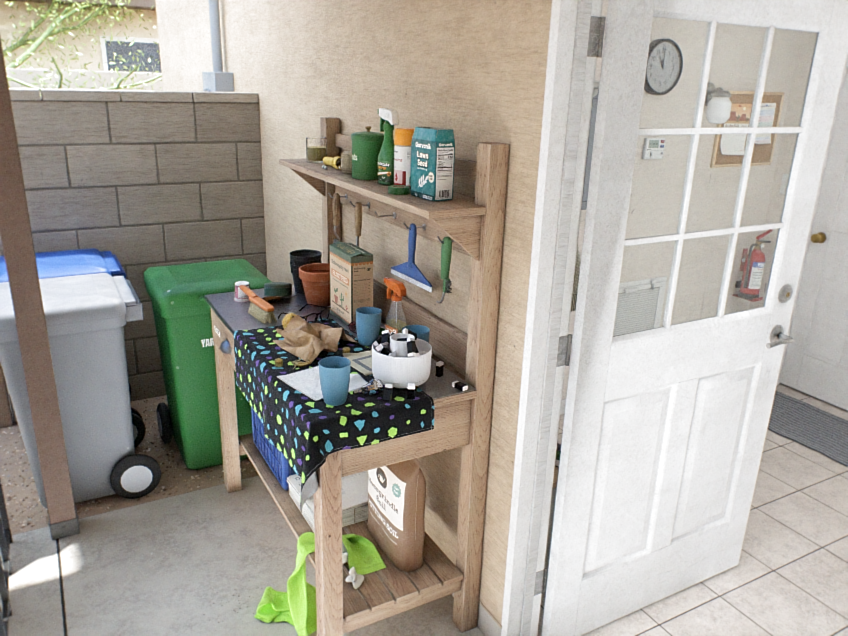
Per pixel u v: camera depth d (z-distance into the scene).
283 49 3.212
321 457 1.730
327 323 2.466
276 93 3.384
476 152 1.939
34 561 2.543
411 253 2.187
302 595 2.283
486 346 1.954
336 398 1.832
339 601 1.973
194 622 2.283
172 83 5.640
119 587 2.427
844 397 3.914
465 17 1.898
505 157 1.795
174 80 5.551
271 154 3.585
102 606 2.339
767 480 3.210
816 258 3.948
